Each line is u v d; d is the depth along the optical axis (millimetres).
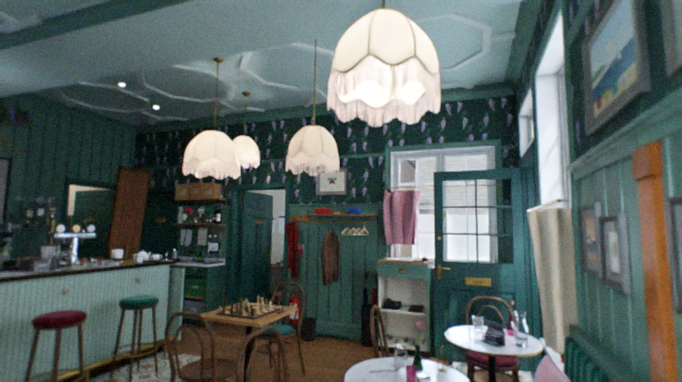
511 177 3937
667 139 1003
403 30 1288
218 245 5625
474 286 3966
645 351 1156
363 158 4978
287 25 2349
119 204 4206
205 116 5837
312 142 2881
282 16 2250
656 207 1029
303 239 5167
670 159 985
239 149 4526
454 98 4617
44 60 2900
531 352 2119
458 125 4581
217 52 2726
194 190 5699
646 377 1153
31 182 4980
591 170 1598
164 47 2661
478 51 3579
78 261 3703
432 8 2147
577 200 1870
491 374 2344
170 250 6129
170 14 2246
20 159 4865
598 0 1498
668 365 984
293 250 5156
